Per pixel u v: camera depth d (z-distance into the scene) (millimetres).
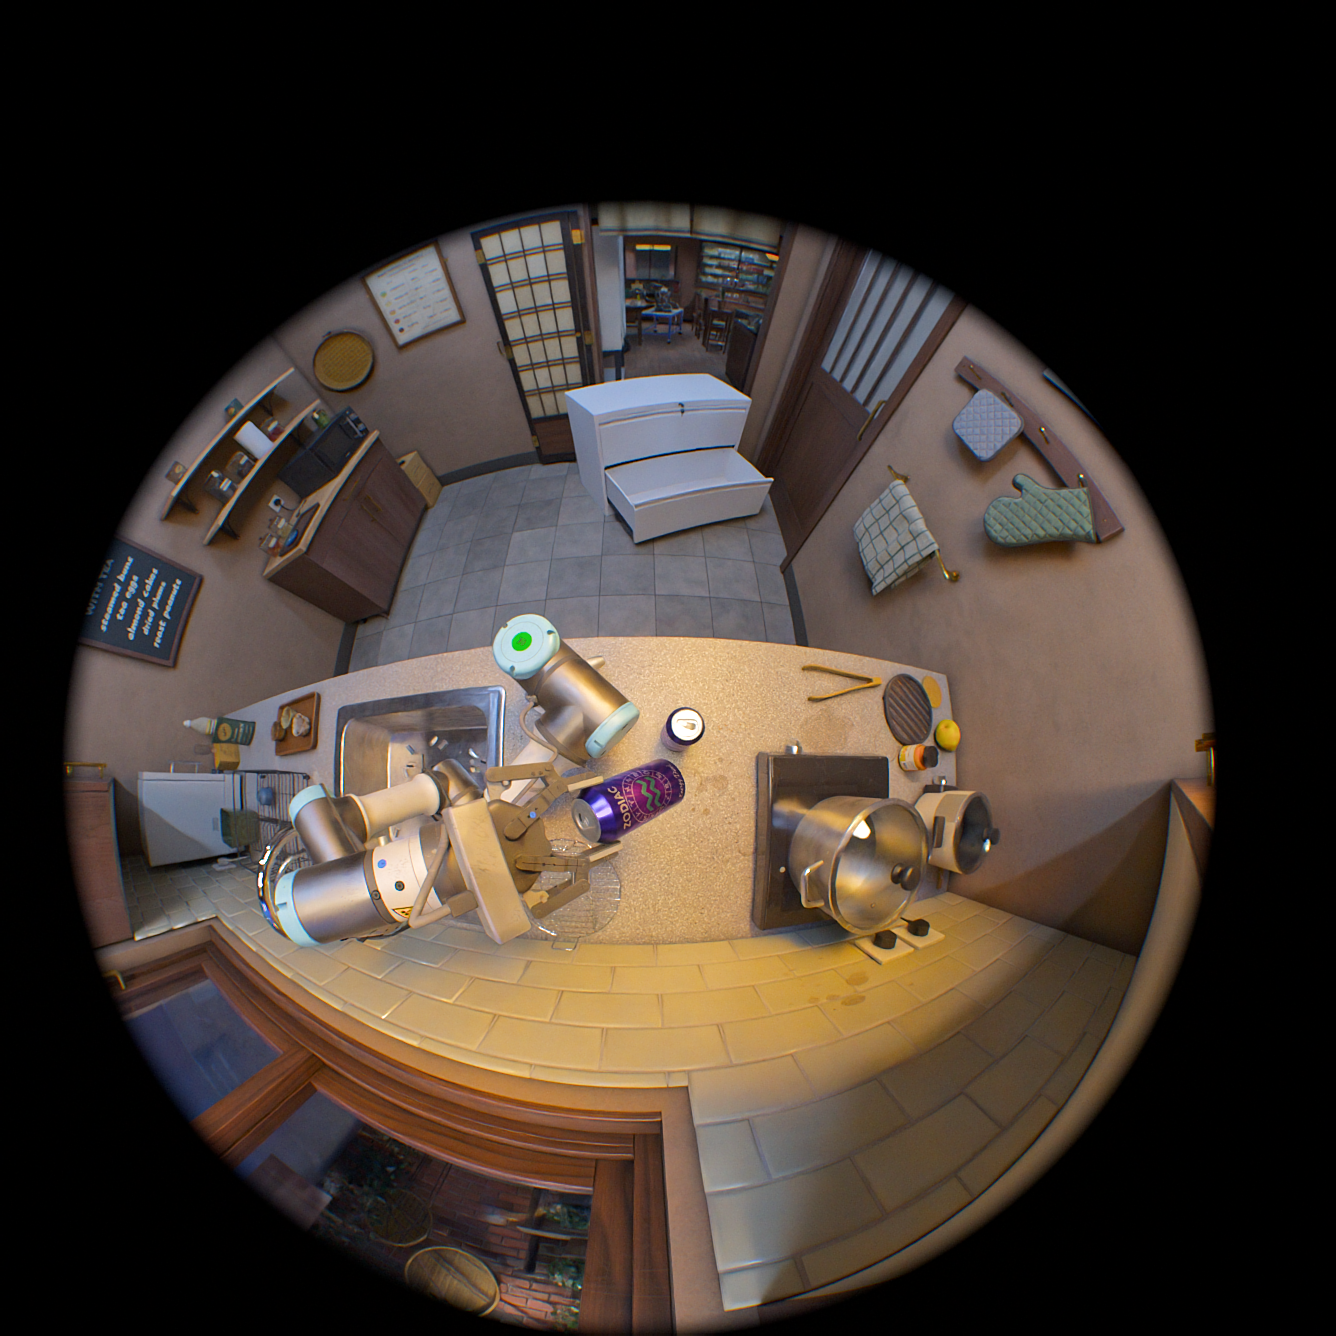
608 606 1471
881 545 632
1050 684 252
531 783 365
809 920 482
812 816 460
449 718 639
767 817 496
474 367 587
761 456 1297
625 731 412
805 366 525
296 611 931
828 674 562
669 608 1472
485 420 1021
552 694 366
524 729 343
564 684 361
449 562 1485
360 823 249
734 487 1152
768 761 497
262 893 194
